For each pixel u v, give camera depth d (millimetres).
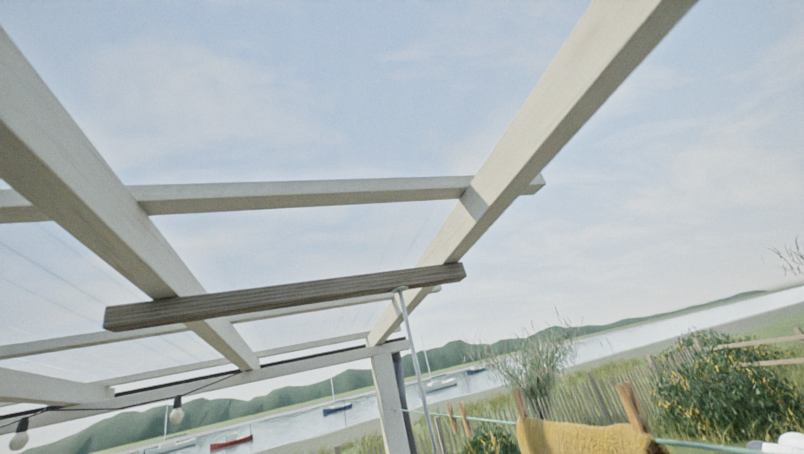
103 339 897
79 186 334
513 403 9487
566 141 443
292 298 632
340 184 557
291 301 630
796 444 984
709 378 5469
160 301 573
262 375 1358
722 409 5001
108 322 540
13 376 925
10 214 428
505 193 532
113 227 391
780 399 4898
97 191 364
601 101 387
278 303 622
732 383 5099
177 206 488
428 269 736
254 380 1342
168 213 499
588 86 363
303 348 1603
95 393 1279
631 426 368
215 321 825
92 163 359
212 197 488
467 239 666
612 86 369
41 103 291
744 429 4763
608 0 333
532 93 445
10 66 261
